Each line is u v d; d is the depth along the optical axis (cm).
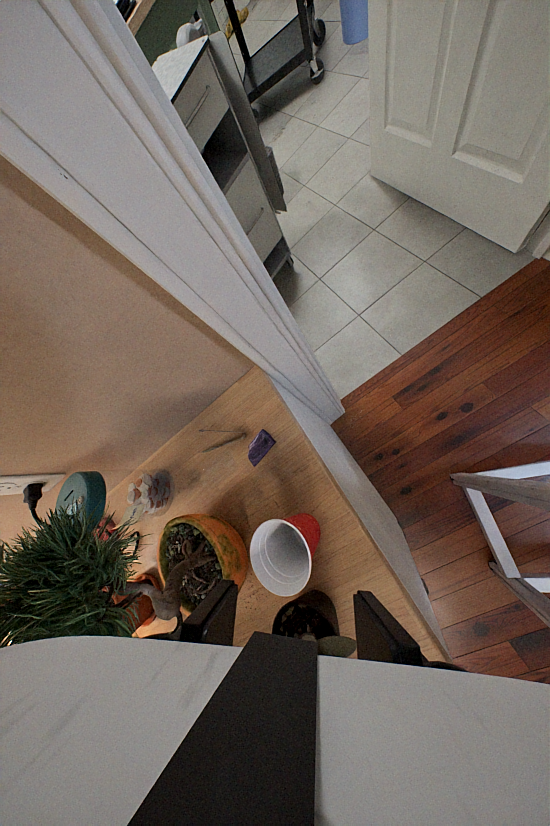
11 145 13.6
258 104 208.6
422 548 85.4
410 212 117.5
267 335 38.7
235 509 40.3
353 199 135.8
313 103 172.8
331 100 164.3
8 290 19.9
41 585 19.0
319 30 177.9
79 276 21.5
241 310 31.9
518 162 74.4
